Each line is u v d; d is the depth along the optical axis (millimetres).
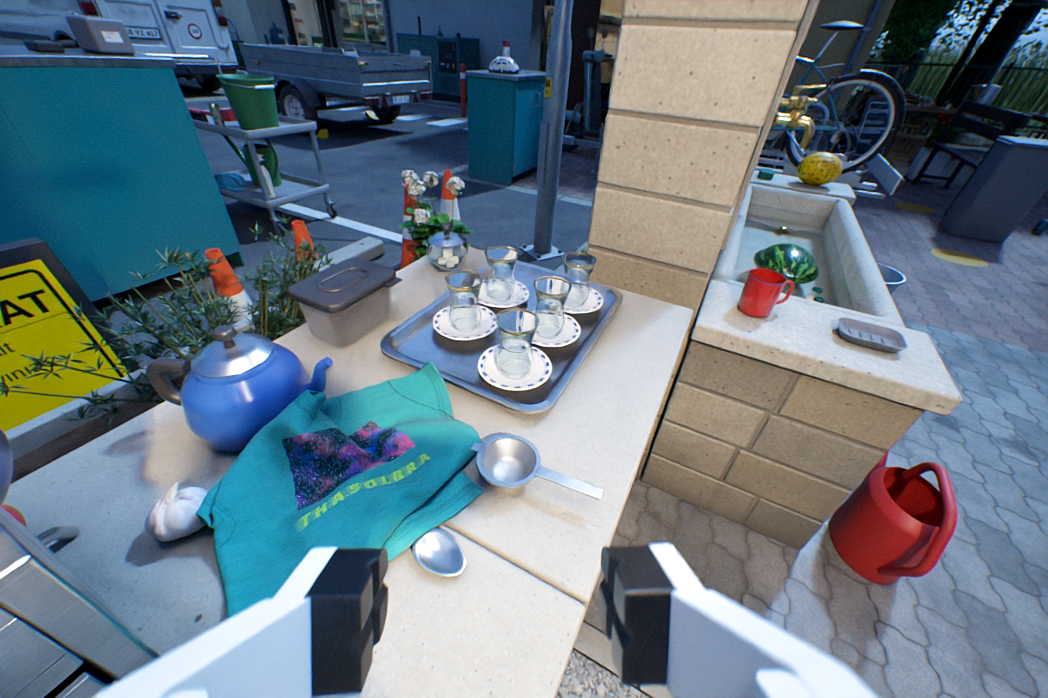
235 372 456
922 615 1077
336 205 3297
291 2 14311
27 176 1592
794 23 667
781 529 1180
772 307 985
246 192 2834
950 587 1140
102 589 377
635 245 965
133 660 285
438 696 327
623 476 504
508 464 504
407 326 698
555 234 3039
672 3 720
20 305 1064
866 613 1071
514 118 3631
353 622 70
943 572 1171
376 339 699
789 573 1139
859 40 4733
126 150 1805
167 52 6765
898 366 872
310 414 482
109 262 1869
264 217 3015
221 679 58
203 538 416
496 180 4016
